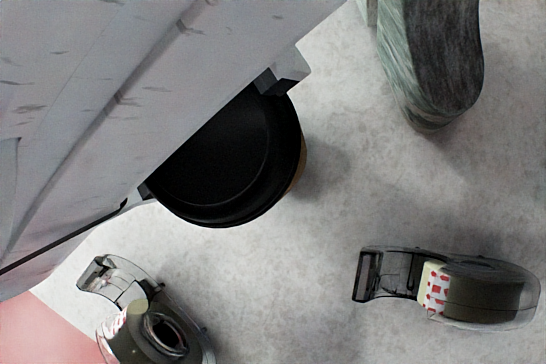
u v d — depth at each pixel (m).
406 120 0.233
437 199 0.235
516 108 0.222
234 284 0.264
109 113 0.084
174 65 0.081
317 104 0.252
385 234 0.242
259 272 0.260
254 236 0.261
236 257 0.263
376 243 0.243
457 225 0.232
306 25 0.092
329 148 0.250
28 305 1.401
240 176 0.154
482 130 0.228
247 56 0.093
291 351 0.255
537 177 0.219
